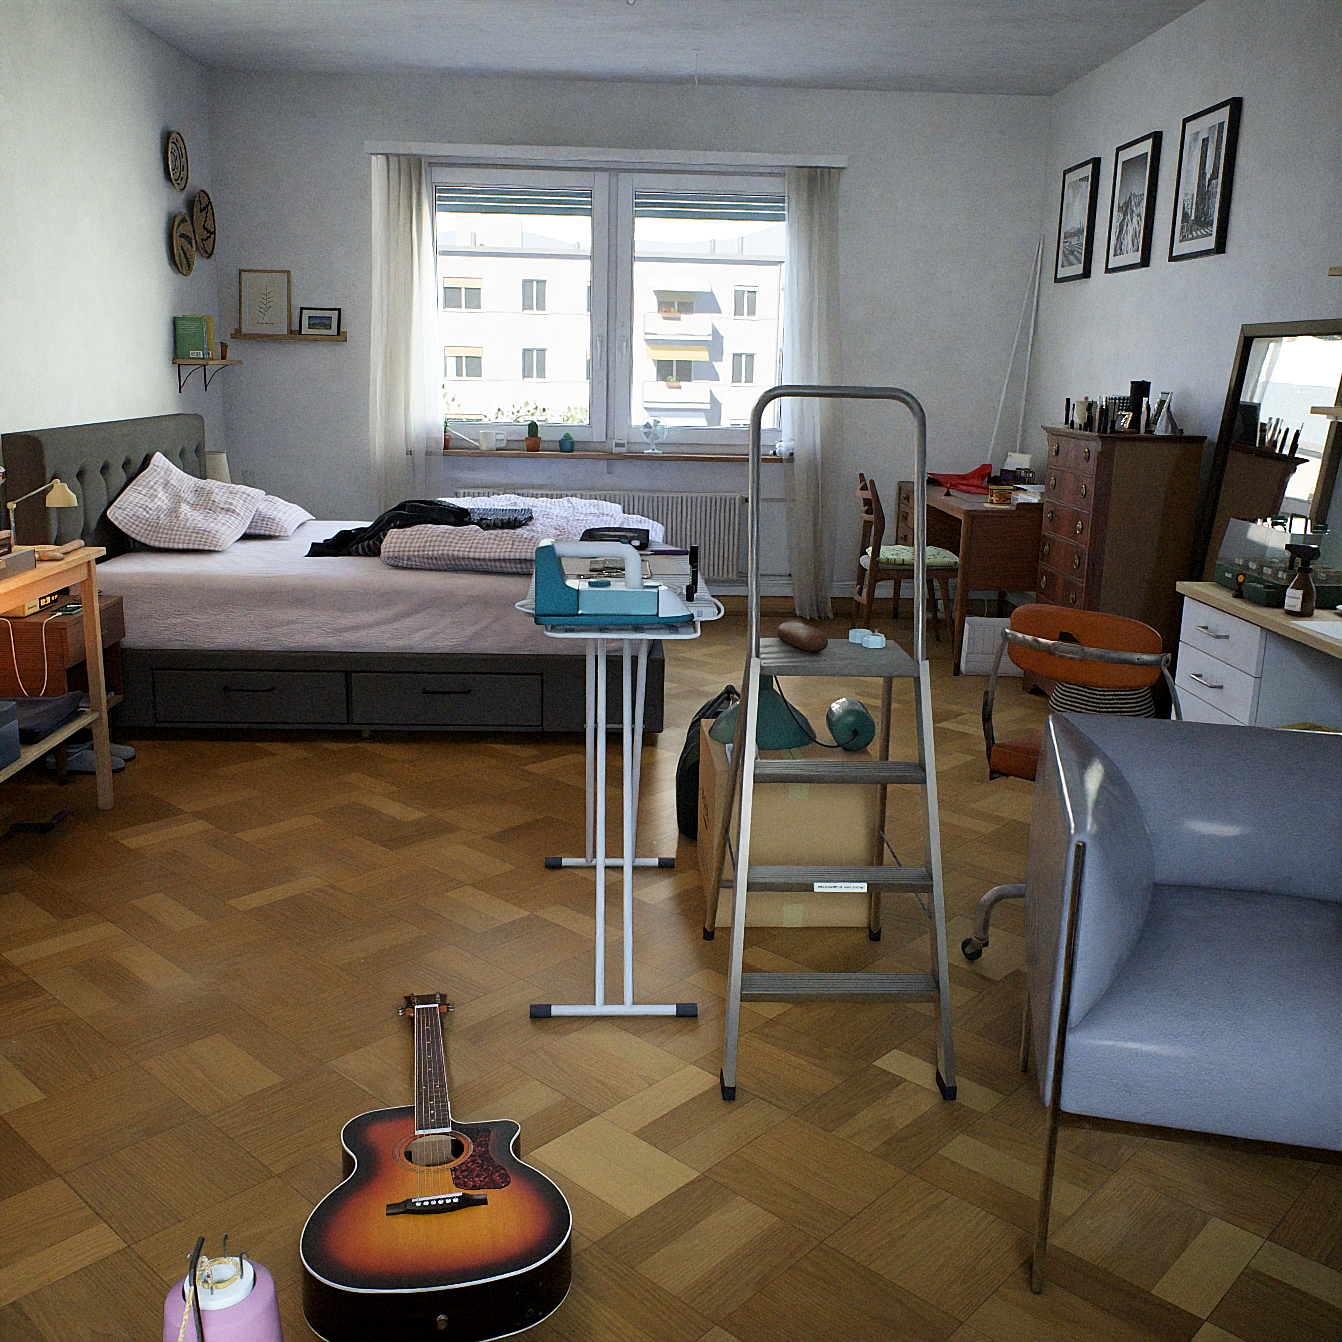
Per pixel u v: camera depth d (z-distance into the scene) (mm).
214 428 6759
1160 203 5335
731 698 3802
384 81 6579
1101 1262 2010
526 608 2286
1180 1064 1813
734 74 6387
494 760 4451
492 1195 1989
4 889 3297
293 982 2845
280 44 5989
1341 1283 1976
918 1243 2044
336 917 3179
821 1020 2734
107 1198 2106
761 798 3104
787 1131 2334
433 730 4589
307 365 6880
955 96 6701
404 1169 2052
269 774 4247
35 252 4671
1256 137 4532
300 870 3463
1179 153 5078
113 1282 1917
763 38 5670
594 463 7055
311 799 4018
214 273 6724
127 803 3944
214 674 4508
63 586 3550
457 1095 2424
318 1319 1813
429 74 6549
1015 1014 2779
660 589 2267
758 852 3135
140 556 4804
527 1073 2504
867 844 3146
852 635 2697
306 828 3771
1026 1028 2524
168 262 6041
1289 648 3307
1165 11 5101
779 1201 2138
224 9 5401
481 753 4527
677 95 6648
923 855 3674
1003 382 7042
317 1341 1811
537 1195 1991
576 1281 1941
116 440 4938
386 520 4914
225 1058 2532
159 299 5930
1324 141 4092
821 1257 2006
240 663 4503
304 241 6738
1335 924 2068
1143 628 2605
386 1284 1784
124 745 4522
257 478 7003
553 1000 2792
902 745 4742
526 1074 2501
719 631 6688
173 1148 2242
